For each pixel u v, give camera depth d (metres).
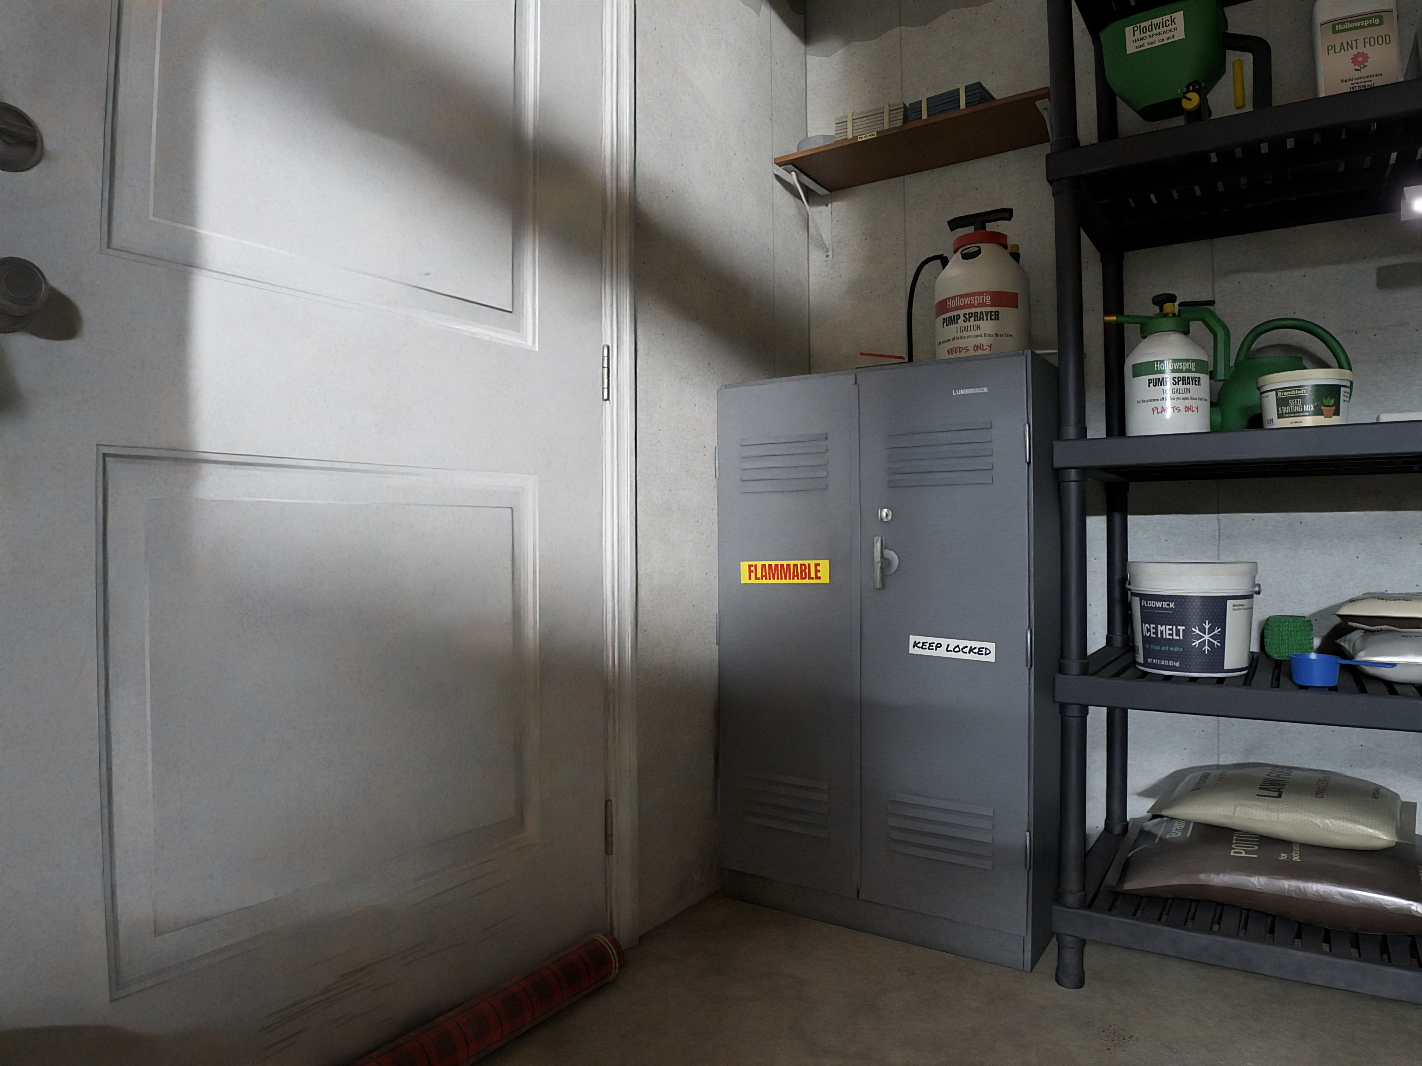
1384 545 1.468
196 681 0.931
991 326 1.609
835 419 1.570
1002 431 1.405
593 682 1.456
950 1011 1.285
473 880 1.241
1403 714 1.101
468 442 1.243
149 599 0.892
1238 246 1.593
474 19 1.253
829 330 2.067
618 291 1.500
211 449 0.945
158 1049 0.882
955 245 1.693
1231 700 1.216
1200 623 1.297
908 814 1.488
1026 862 1.377
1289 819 1.269
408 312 1.174
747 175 1.868
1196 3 1.285
